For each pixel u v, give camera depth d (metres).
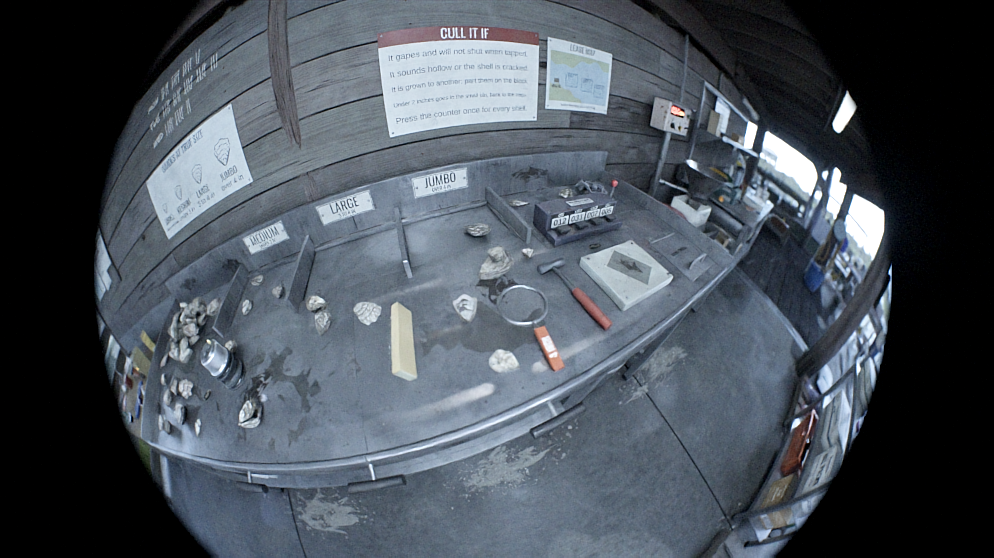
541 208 0.693
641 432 0.973
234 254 0.565
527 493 0.818
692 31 0.598
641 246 0.696
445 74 0.606
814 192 2.402
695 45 0.890
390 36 0.454
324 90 0.479
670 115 0.842
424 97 0.634
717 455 0.721
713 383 1.079
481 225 0.730
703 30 0.585
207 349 0.261
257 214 0.587
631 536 0.545
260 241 0.605
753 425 0.744
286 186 0.598
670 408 1.037
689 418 0.959
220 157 0.387
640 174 1.262
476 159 0.854
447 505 0.772
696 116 1.037
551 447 0.987
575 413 0.373
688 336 1.385
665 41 0.679
